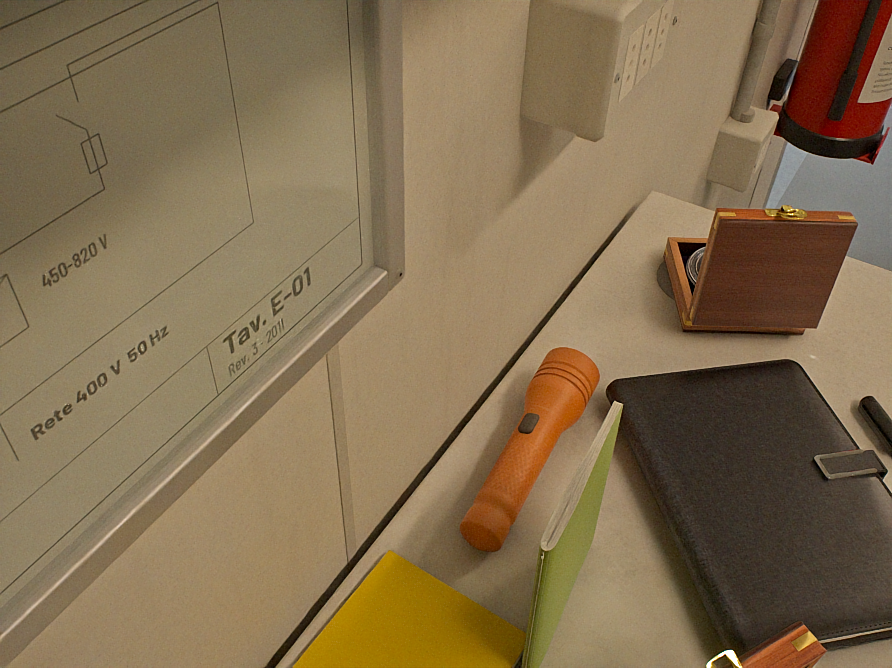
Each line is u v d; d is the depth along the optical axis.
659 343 0.712
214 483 0.400
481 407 0.659
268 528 0.464
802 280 0.662
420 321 0.532
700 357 0.702
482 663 0.508
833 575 0.533
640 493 0.605
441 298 0.546
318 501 0.505
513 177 0.572
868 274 0.782
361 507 0.565
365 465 0.544
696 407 0.629
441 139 0.463
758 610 0.513
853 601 0.521
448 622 0.526
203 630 0.445
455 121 0.469
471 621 0.526
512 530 0.581
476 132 0.497
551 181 0.640
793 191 2.174
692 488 0.576
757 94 1.269
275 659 0.540
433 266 0.517
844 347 0.714
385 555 0.557
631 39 0.496
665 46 0.562
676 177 1.009
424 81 0.424
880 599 0.523
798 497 0.575
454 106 0.461
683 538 0.551
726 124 1.126
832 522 0.562
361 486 0.552
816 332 0.726
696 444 0.604
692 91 0.913
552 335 0.716
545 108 0.528
